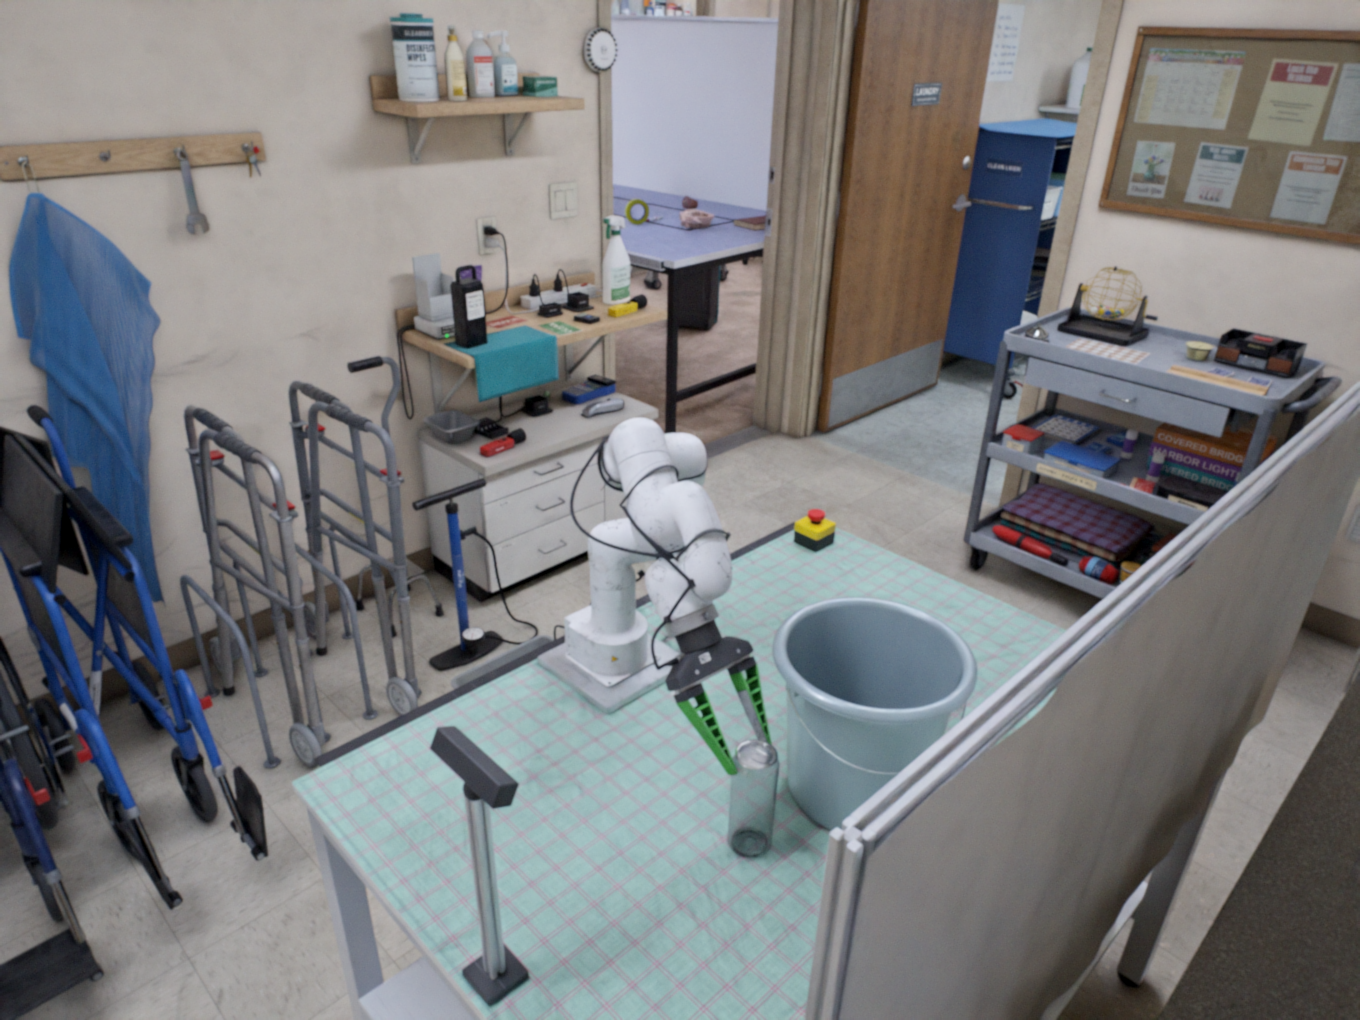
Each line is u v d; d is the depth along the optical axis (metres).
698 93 5.250
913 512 3.860
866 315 4.473
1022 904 0.831
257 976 1.930
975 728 0.630
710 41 5.082
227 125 2.387
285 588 2.965
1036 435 3.152
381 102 2.591
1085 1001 1.927
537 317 3.069
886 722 1.212
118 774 1.919
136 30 2.181
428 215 2.870
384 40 2.593
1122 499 2.915
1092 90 3.098
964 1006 0.792
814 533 2.100
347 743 1.530
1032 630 1.865
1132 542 3.196
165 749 2.514
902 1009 0.681
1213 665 1.095
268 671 2.822
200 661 2.662
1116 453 3.199
